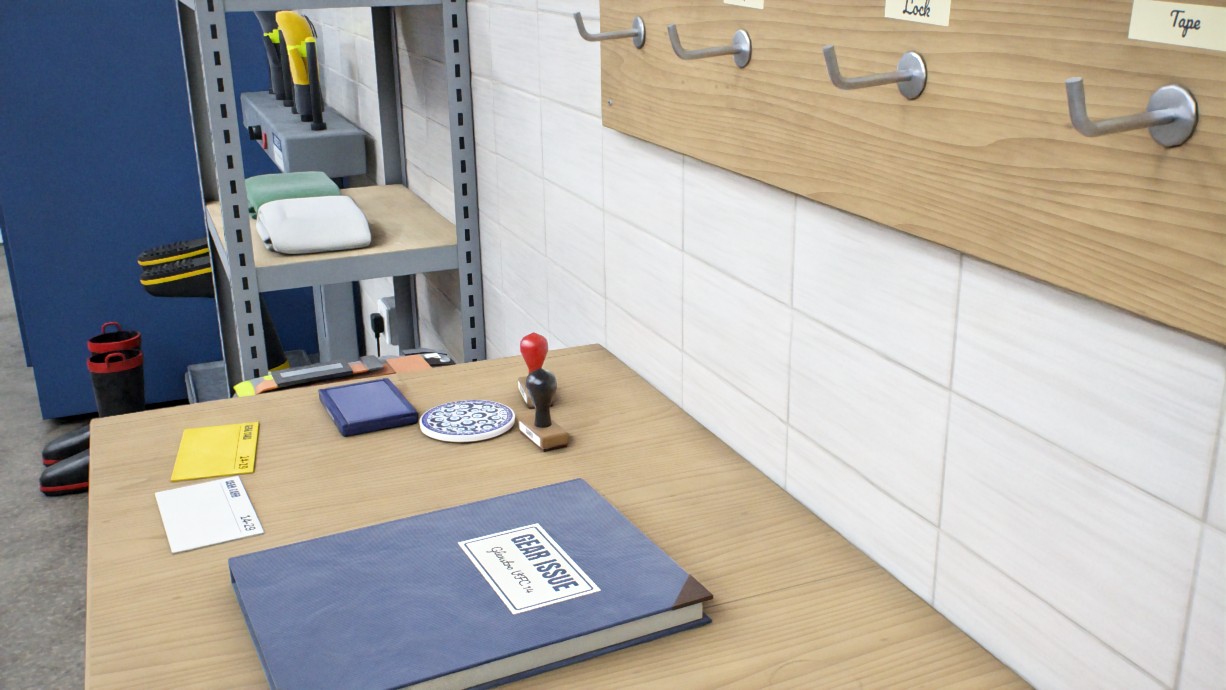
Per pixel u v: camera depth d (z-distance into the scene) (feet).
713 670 2.670
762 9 3.167
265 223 6.441
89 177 11.514
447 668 2.565
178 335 12.295
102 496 3.575
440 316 7.569
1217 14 1.866
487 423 3.986
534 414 3.983
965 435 2.718
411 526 3.192
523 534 3.135
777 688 2.602
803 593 2.975
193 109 7.360
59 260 11.637
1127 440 2.259
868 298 3.010
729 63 3.380
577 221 4.938
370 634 2.697
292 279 6.086
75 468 10.565
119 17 11.193
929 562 2.926
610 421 4.057
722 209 3.695
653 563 2.979
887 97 2.705
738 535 3.269
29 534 9.899
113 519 3.430
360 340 10.724
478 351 6.598
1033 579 2.570
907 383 2.907
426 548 3.074
